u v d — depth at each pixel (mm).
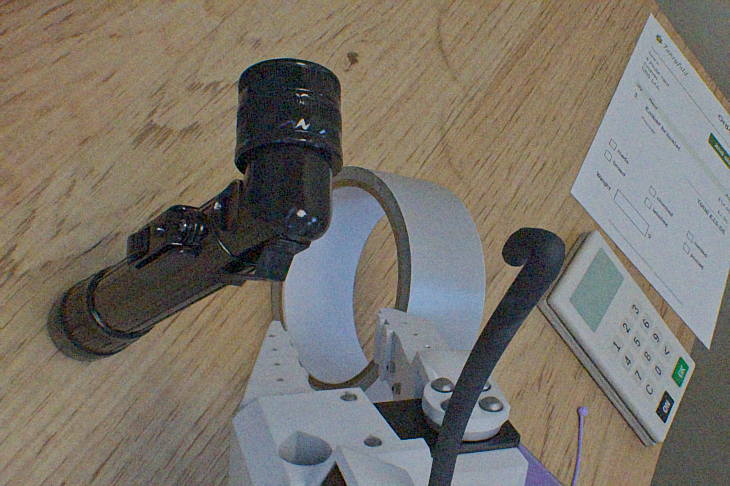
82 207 351
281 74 244
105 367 339
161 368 353
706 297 630
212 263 258
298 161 239
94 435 329
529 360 493
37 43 359
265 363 264
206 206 257
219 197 252
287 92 242
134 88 381
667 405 538
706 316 623
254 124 241
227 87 413
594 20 641
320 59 456
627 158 616
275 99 241
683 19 767
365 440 222
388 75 486
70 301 315
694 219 651
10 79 347
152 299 284
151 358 351
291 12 453
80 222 349
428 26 519
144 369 348
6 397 313
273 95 242
